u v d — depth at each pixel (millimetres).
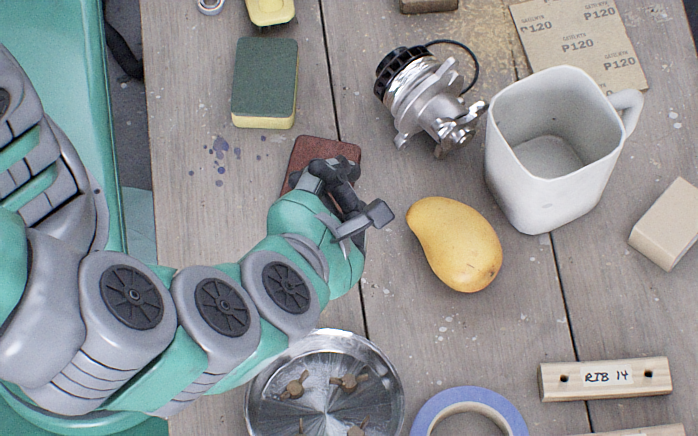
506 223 1388
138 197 2268
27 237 839
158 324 854
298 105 1449
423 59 1380
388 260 1370
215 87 1459
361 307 1349
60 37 1433
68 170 1239
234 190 1404
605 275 1363
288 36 1487
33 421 2075
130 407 894
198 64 1471
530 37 1480
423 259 1370
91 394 860
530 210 1326
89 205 1294
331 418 1285
